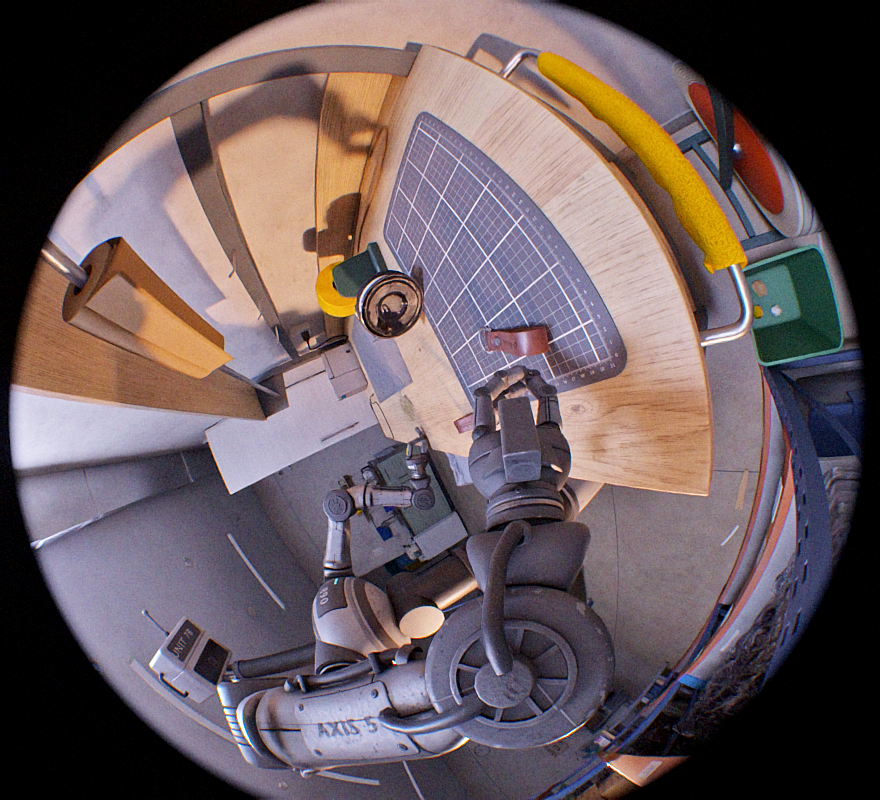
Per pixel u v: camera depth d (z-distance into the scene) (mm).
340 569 513
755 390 308
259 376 1006
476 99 89
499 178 136
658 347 110
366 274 391
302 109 120
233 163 147
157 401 267
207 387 515
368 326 315
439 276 277
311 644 321
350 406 1798
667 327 99
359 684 56
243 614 1270
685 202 72
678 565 680
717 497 493
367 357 849
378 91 125
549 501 91
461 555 451
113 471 528
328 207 347
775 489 206
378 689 50
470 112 104
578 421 197
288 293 620
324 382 1739
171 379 333
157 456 1043
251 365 941
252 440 1489
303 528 3290
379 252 385
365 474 3582
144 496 756
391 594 421
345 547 541
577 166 86
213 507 1824
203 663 165
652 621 832
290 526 3227
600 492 1111
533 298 181
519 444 85
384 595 414
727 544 425
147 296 115
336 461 3620
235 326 596
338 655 237
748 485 357
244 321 606
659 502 775
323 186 286
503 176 132
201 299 384
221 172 147
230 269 374
